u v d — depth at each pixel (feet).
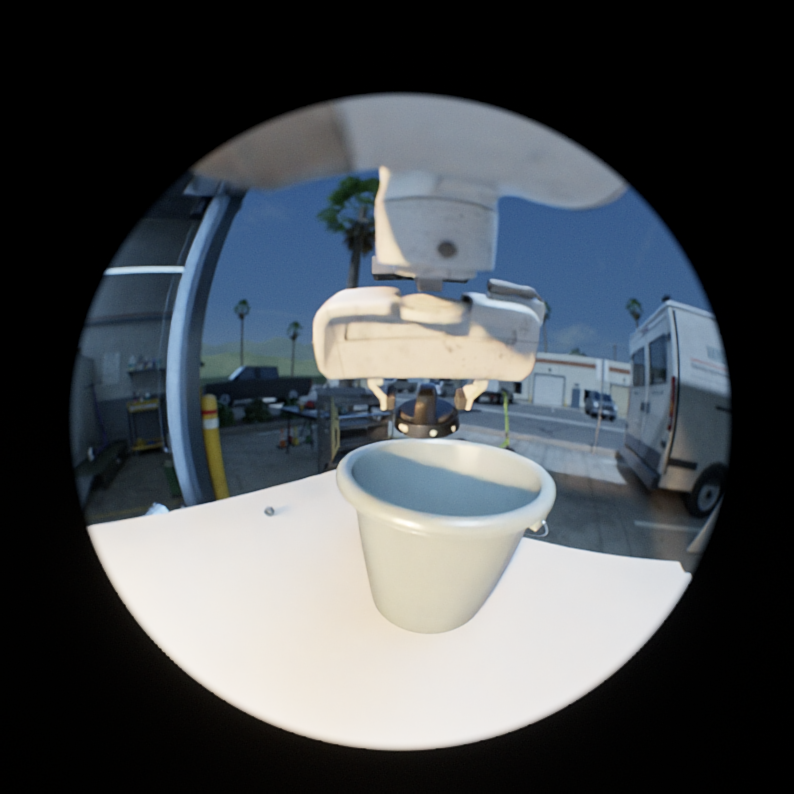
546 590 0.993
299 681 0.423
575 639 0.528
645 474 5.189
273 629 0.691
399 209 0.308
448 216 0.296
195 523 1.320
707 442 2.484
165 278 6.549
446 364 0.630
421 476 1.400
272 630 0.682
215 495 5.164
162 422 8.626
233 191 2.767
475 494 1.316
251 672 0.372
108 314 3.742
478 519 0.543
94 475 2.487
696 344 2.513
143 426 7.531
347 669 0.558
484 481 1.278
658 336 4.455
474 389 0.733
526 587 1.069
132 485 4.197
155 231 4.134
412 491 1.394
